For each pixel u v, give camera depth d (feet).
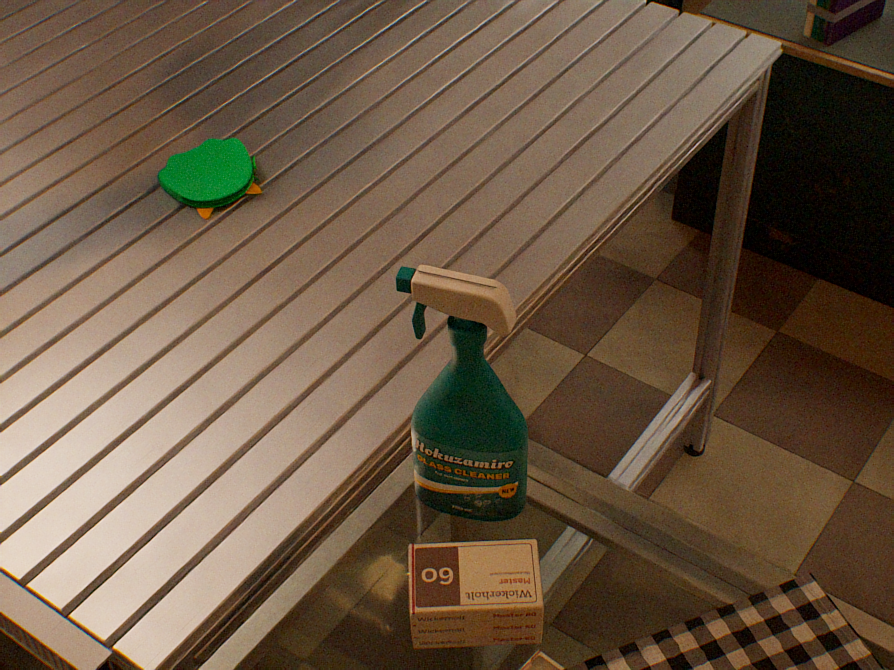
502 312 3.309
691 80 5.962
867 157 8.595
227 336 4.678
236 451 4.256
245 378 4.513
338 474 4.173
